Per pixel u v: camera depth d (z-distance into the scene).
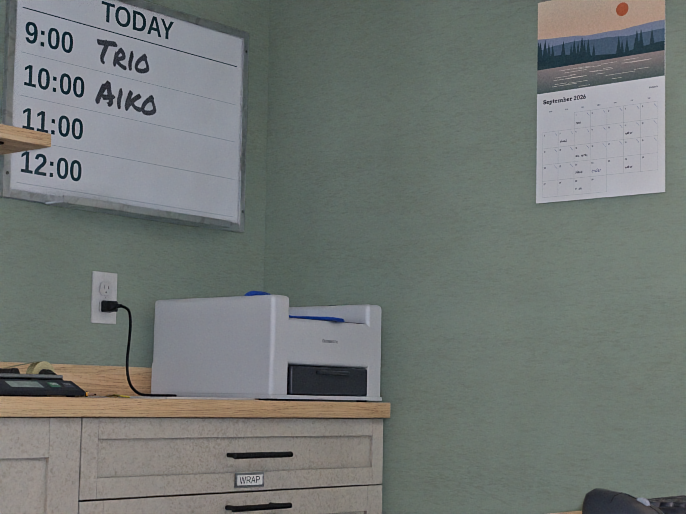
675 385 2.795
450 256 3.172
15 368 2.785
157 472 2.701
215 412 2.789
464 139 3.176
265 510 2.914
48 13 3.042
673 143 2.844
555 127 3.017
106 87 3.156
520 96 3.090
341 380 3.087
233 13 3.499
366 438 3.193
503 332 3.063
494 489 3.043
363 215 3.344
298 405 2.979
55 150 3.037
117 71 3.185
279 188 3.526
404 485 3.198
